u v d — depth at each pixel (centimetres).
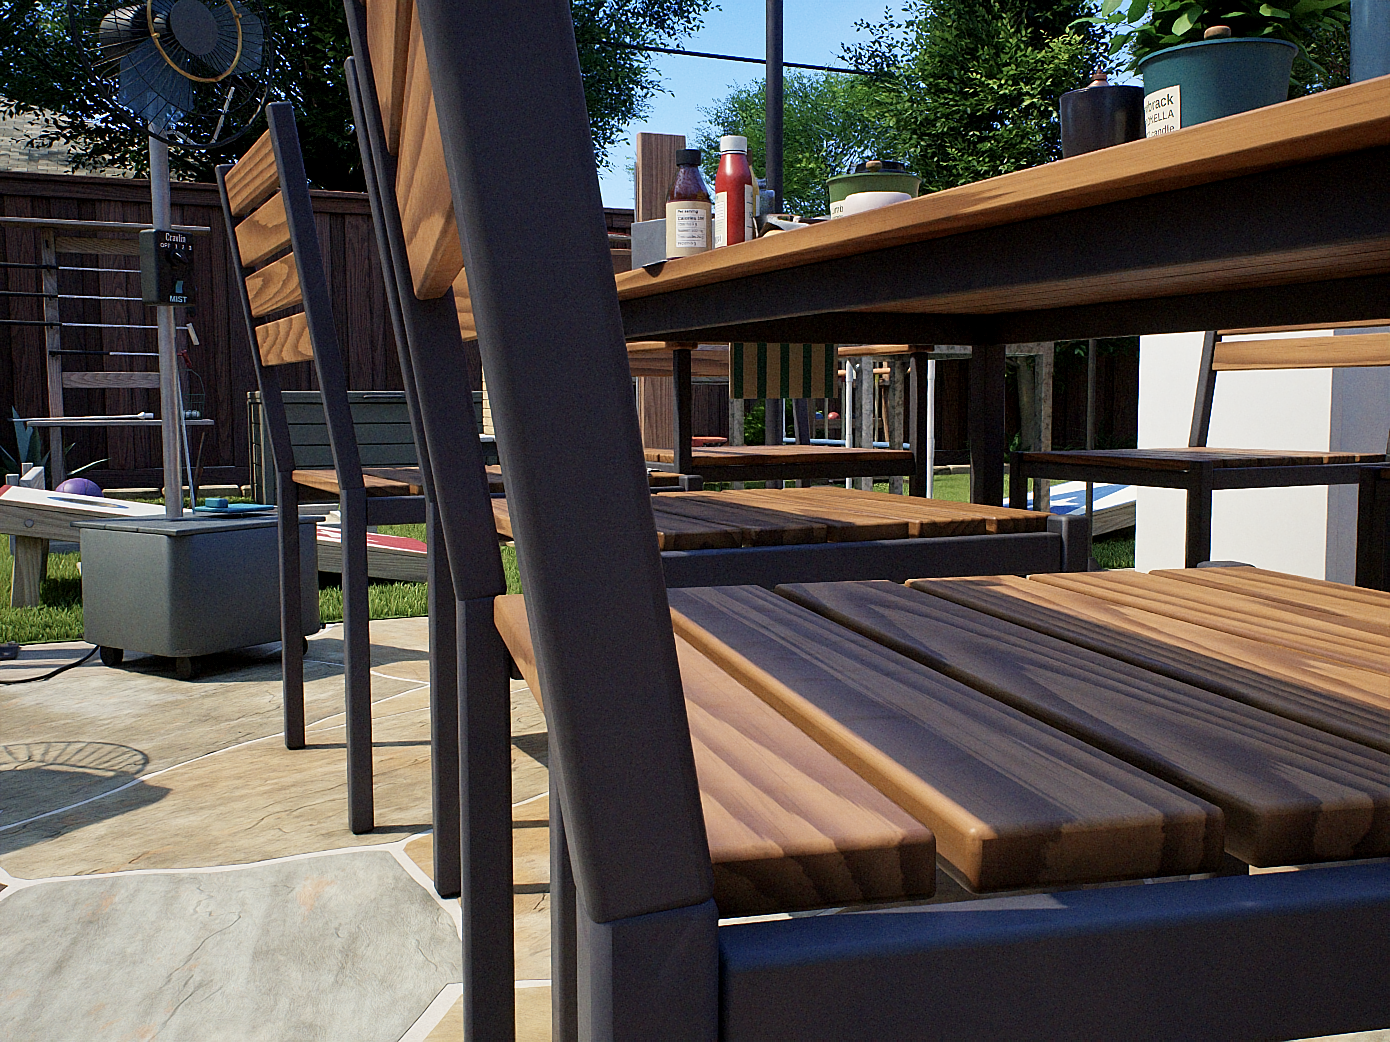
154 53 257.3
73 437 790.1
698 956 28.7
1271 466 234.6
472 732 74.6
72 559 457.5
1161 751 40.6
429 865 159.7
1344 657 55.4
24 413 779.0
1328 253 159.3
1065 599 71.1
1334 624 63.1
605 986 28.3
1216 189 105.0
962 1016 30.6
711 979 28.9
